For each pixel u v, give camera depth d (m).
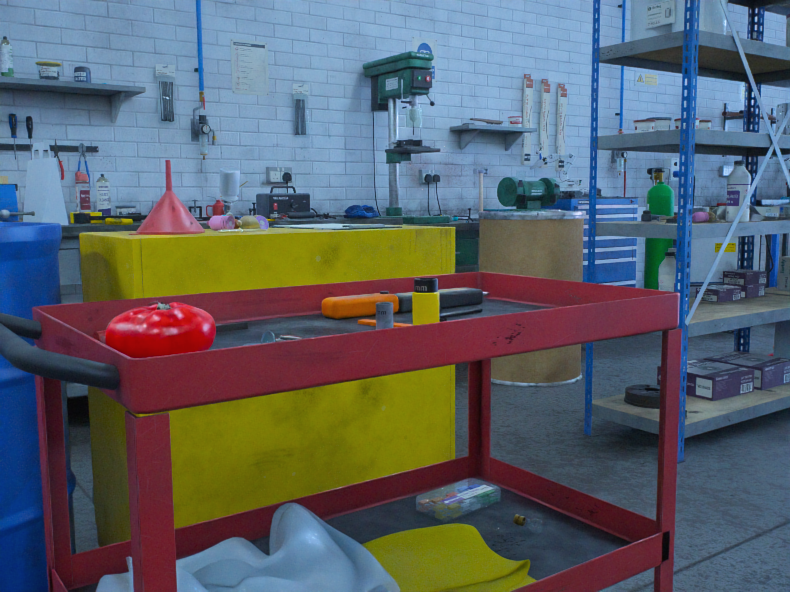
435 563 1.089
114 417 1.927
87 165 3.884
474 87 5.267
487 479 1.450
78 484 2.769
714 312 3.163
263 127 4.424
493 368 4.239
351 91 4.728
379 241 2.079
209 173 4.269
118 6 3.920
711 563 2.134
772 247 6.188
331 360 0.772
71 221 3.663
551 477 2.799
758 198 7.325
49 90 3.735
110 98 3.935
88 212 3.643
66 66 3.808
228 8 4.245
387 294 1.228
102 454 2.048
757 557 2.167
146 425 0.672
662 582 1.122
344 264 2.024
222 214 4.124
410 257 2.142
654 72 6.307
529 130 5.317
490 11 5.286
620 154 6.066
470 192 5.331
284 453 1.974
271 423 1.945
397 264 2.119
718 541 2.269
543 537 1.206
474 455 1.456
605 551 1.156
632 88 6.176
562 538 1.201
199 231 1.943
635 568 1.083
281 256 1.919
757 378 3.455
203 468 1.853
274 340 0.896
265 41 4.384
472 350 0.876
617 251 5.516
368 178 4.854
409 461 2.205
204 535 1.163
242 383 0.719
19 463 1.671
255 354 0.724
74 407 3.803
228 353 0.709
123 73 3.963
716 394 3.280
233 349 0.711
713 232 2.934
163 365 0.675
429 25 5.011
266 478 1.951
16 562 1.677
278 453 1.964
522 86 5.512
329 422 2.042
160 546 0.689
